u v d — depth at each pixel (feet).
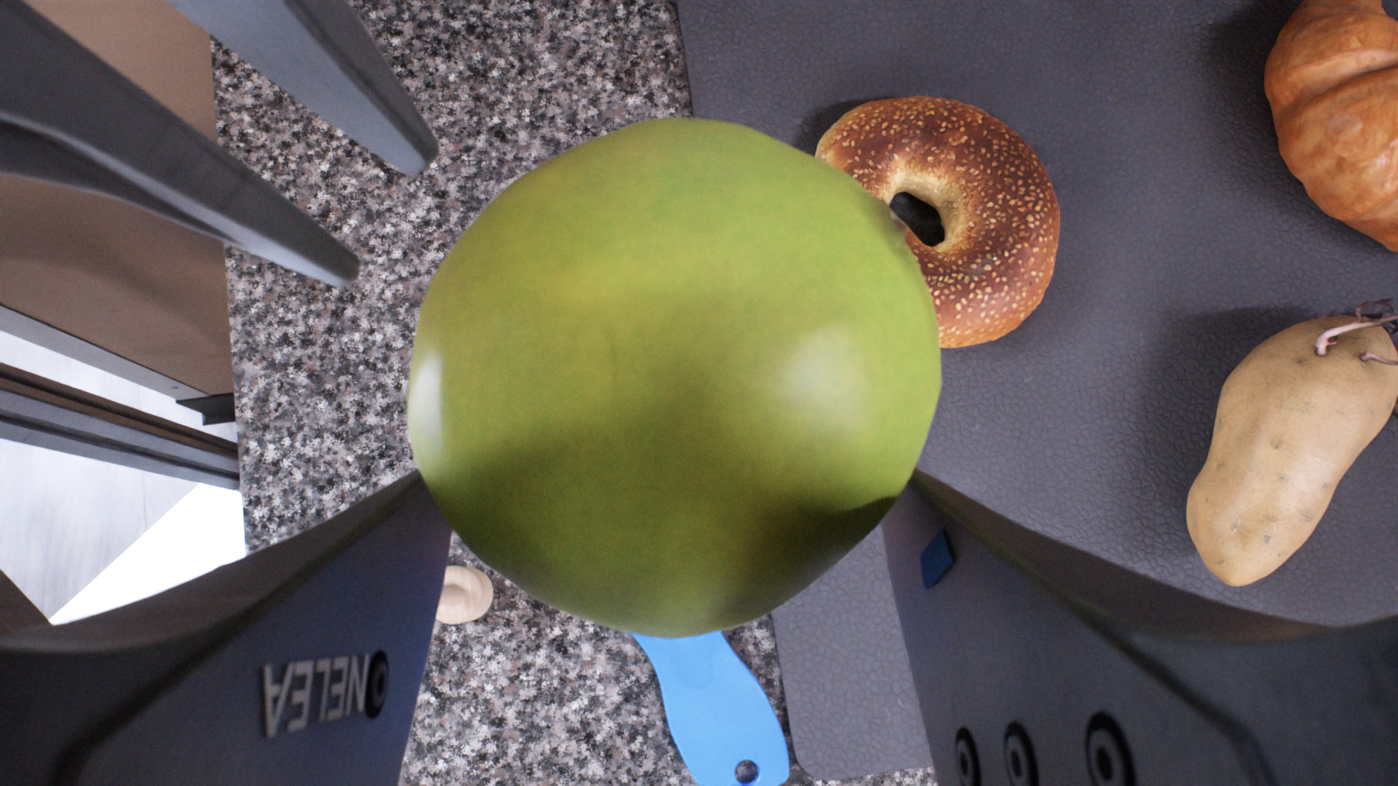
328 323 1.293
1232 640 0.219
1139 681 0.253
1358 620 1.272
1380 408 1.164
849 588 1.249
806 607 1.242
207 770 0.259
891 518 0.495
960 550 0.388
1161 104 1.390
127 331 2.980
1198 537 1.202
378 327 1.295
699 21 1.379
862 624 1.241
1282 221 1.367
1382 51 1.247
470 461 0.379
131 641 0.240
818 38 1.383
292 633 0.310
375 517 0.394
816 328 0.355
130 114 0.294
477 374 0.367
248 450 1.259
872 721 1.221
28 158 0.368
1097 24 1.407
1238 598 1.270
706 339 0.347
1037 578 0.321
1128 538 1.277
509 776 1.204
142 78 1.689
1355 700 0.181
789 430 0.357
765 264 0.355
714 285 0.350
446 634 1.230
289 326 1.290
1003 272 1.228
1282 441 1.153
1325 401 1.147
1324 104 1.259
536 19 1.384
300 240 0.363
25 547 4.061
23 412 2.335
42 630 0.258
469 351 0.370
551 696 1.223
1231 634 0.238
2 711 0.186
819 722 1.218
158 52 1.623
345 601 0.356
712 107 1.356
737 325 0.349
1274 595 1.273
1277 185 1.376
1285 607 1.271
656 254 0.352
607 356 0.349
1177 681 0.241
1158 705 0.244
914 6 1.399
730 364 0.348
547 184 0.383
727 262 0.352
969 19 1.399
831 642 1.236
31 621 1.516
